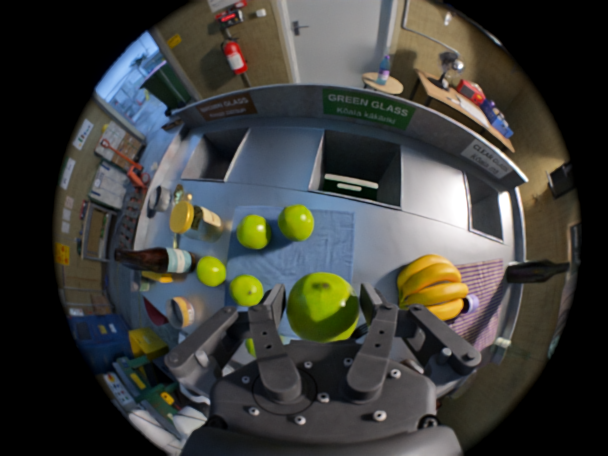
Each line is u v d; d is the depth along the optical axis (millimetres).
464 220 323
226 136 456
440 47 362
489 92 434
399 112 307
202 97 1312
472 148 291
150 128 2023
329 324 104
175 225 240
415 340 74
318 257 332
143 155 1776
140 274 314
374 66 894
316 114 391
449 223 326
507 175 273
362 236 335
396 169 393
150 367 627
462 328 268
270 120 417
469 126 990
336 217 345
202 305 327
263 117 423
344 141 420
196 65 762
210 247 353
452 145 328
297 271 329
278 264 334
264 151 392
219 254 348
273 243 343
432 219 332
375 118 356
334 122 398
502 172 281
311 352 57
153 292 340
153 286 344
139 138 1809
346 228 339
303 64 1014
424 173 354
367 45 679
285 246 340
